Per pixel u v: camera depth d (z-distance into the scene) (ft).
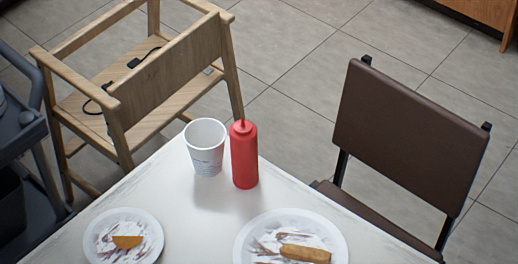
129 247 4.300
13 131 4.580
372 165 5.617
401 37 10.018
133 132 6.138
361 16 10.345
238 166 4.609
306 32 9.997
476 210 7.694
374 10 10.473
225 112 8.704
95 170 7.830
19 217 5.039
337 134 5.752
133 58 6.900
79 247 4.274
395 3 10.635
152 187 4.719
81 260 4.197
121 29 9.833
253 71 9.313
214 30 6.397
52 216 5.343
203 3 6.511
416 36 10.052
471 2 9.762
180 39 6.014
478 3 9.695
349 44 9.842
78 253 4.236
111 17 6.471
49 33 9.674
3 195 5.368
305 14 10.314
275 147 8.306
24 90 8.750
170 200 4.644
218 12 6.342
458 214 5.245
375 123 5.452
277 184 4.817
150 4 6.988
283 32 9.971
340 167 6.018
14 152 4.486
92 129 6.127
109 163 7.931
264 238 4.451
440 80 9.358
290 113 8.755
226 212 4.602
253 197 4.716
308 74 9.325
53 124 6.445
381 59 9.630
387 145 5.446
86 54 9.378
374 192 7.852
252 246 4.389
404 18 10.361
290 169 8.055
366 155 5.623
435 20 10.363
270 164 4.954
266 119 8.653
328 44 9.819
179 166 4.884
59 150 6.739
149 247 4.325
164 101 6.466
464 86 9.288
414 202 7.761
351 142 5.682
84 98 6.421
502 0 9.418
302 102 8.916
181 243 4.378
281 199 4.717
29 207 5.386
